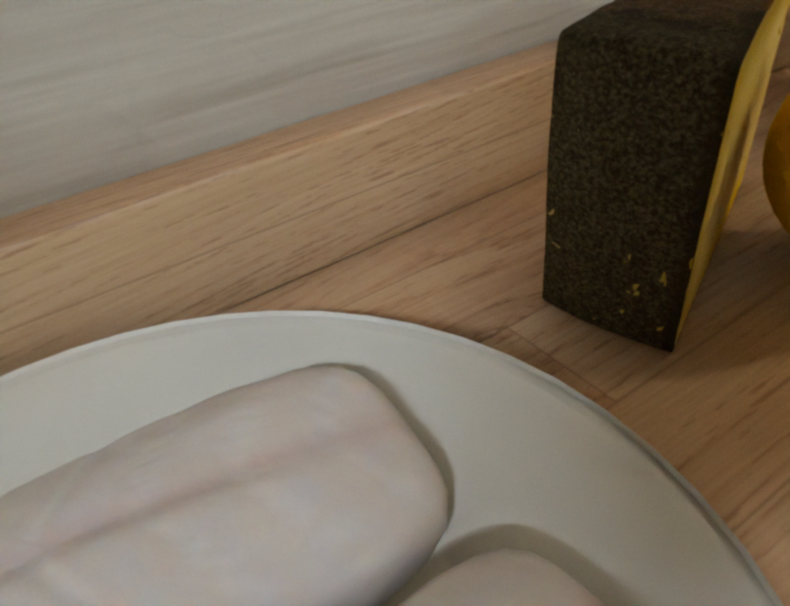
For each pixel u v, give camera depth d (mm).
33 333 185
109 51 182
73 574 117
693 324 203
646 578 125
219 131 211
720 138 152
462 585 117
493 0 250
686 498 134
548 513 140
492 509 144
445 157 245
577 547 133
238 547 121
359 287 226
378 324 182
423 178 244
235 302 220
